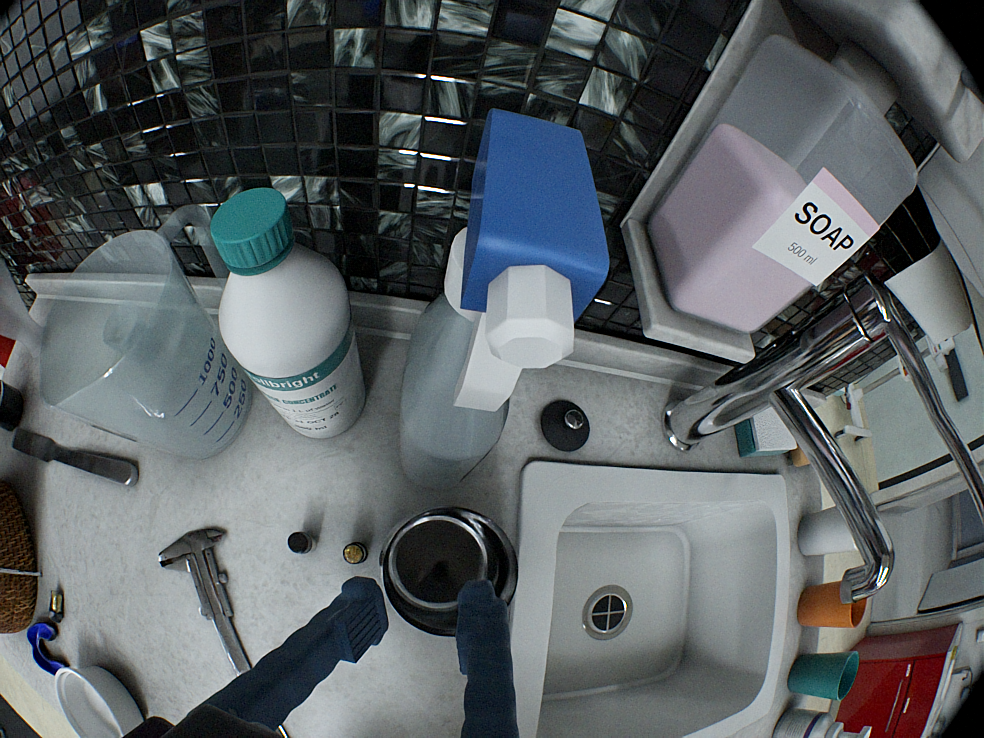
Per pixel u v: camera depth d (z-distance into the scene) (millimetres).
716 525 398
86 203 181
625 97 137
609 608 400
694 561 426
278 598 231
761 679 234
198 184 193
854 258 173
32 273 245
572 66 127
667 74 118
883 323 120
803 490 349
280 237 129
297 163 189
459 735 205
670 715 252
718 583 369
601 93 138
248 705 77
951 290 99
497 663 109
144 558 213
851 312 141
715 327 179
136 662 167
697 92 121
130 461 243
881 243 146
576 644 376
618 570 423
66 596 165
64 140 117
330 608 152
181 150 164
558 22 107
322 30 112
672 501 303
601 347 326
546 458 315
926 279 113
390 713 207
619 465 323
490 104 154
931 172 63
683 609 407
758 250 116
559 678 355
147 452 251
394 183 207
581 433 320
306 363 177
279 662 104
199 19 86
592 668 364
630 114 145
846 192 74
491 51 126
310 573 245
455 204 220
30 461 202
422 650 235
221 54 111
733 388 256
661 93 130
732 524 374
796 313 254
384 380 319
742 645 288
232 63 118
